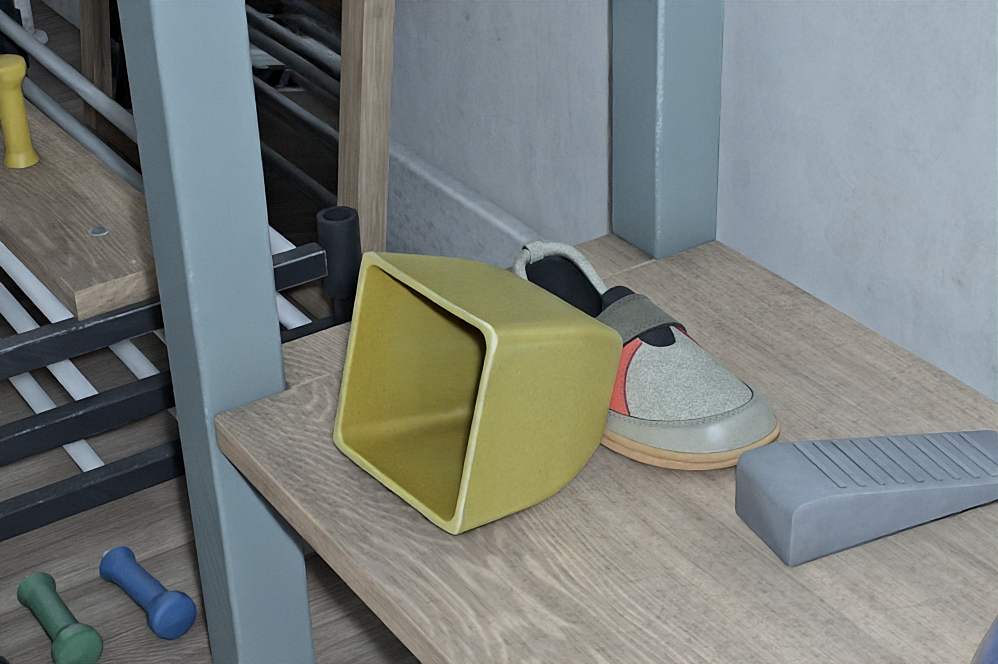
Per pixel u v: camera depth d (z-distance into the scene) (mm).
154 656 925
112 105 1225
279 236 1046
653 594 661
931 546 681
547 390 683
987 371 815
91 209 1041
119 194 1058
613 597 660
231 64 712
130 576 954
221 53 708
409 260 708
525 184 1121
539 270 804
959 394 773
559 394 689
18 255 1025
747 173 923
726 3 896
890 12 798
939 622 642
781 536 668
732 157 930
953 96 781
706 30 847
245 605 835
